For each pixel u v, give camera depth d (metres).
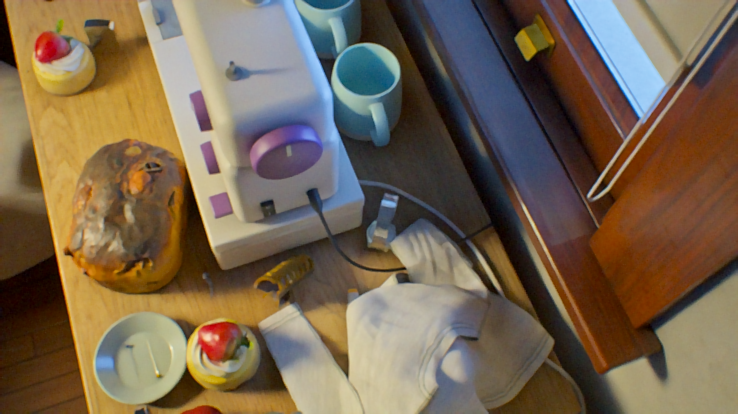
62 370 1.575
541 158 0.769
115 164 0.841
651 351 0.684
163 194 0.830
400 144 0.973
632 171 0.703
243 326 0.822
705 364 0.630
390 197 0.889
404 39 1.162
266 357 0.844
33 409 1.538
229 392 0.826
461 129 1.036
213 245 0.812
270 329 0.856
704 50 0.557
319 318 0.867
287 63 0.671
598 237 0.703
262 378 0.834
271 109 0.652
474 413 0.745
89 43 1.028
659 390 0.720
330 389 0.811
